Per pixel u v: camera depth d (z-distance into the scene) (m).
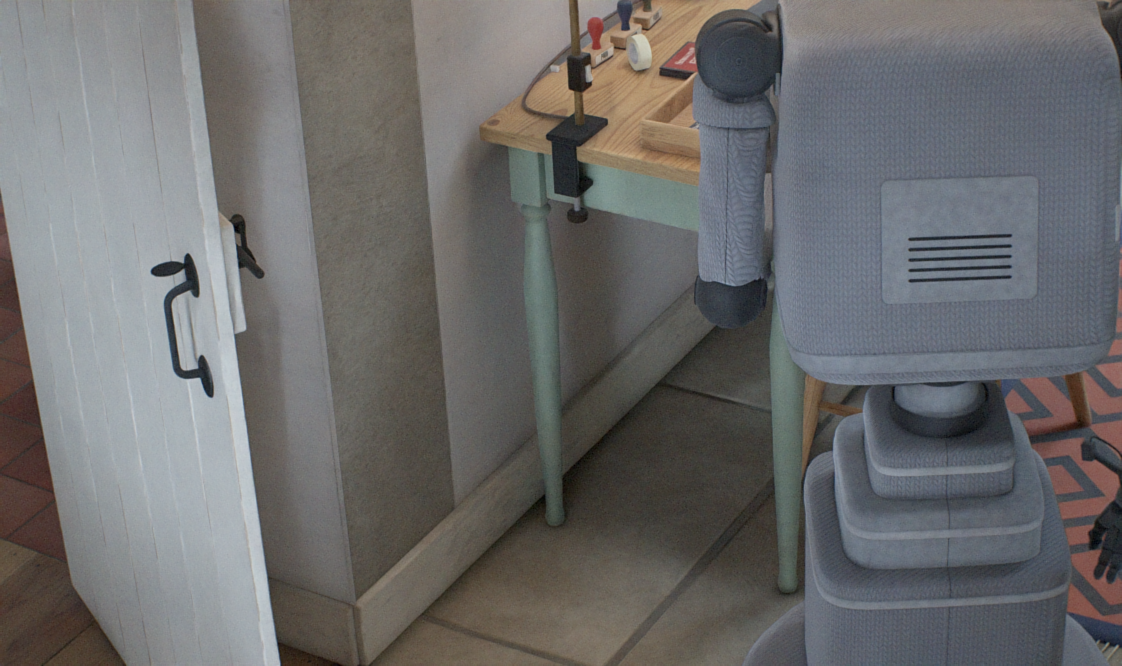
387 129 3.564
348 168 3.497
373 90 3.510
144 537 3.454
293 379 3.600
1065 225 2.923
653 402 4.446
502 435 4.068
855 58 2.872
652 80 3.860
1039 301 2.956
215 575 3.162
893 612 3.168
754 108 3.035
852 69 2.873
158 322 3.055
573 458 4.270
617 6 3.958
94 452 3.581
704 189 3.104
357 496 3.706
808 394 4.106
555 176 3.709
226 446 2.939
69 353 3.543
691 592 3.938
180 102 2.716
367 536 3.756
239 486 2.942
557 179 3.709
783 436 3.764
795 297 2.988
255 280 3.547
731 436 4.333
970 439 3.155
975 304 2.959
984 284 2.948
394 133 3.582
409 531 3.863
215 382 2.902
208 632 3.284
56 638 3.908
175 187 2.824
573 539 4.085
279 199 3.447
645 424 4.383
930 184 2.908
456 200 3.779
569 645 3.832
